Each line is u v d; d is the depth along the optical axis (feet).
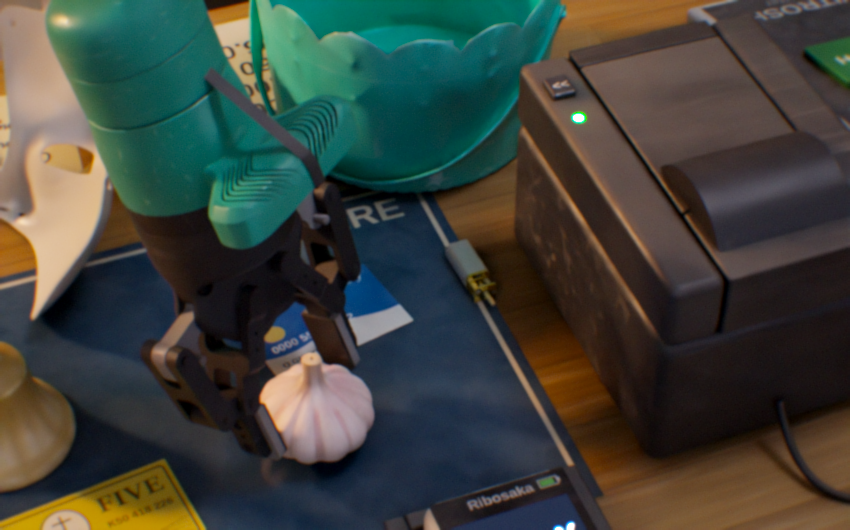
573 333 3.337
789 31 3.779
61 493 3.105
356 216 3.603
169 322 3.397
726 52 3.268
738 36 3.302
